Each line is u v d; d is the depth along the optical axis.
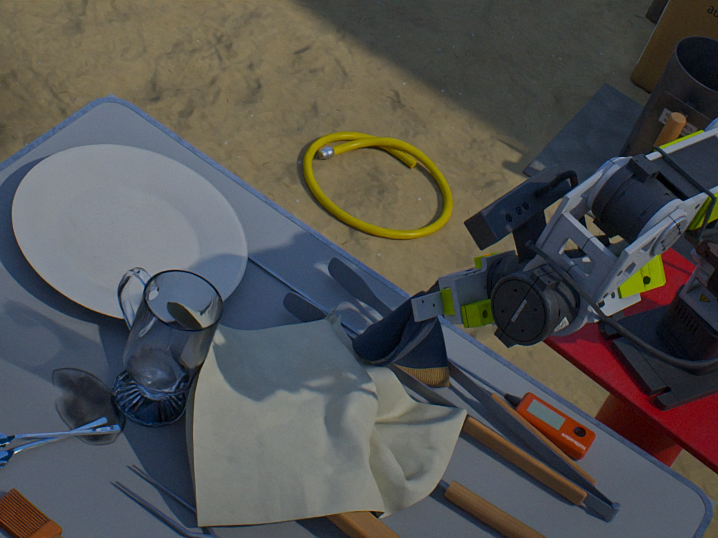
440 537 1.537
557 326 1.412
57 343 1.574
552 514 1.602
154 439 1.522
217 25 3.200
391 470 1.546
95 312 1.621
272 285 1.730
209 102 3.011
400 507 1.534
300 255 1.779
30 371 1.536
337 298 1.746
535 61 3.445
